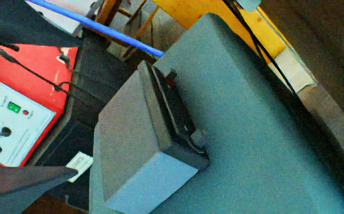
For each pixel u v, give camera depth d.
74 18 0.864
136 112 0.290
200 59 0.347
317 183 0.172
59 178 0.142
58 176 0.142
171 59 0.402
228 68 0.299
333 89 0.623
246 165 0.222
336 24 0.205
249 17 1.062
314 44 0.401
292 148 0.200
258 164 0.214
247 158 0.225
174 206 0.259
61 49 0.907
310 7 0.245
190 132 0.268
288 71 1.117
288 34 0.652
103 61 1.056
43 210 1.350
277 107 0.232
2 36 0.130
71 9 0.915
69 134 0.745
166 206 0.266
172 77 0.341
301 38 0.490
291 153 0.198
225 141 0.252
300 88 1.024
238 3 0.602
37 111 0.722
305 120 0.330
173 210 0.257
